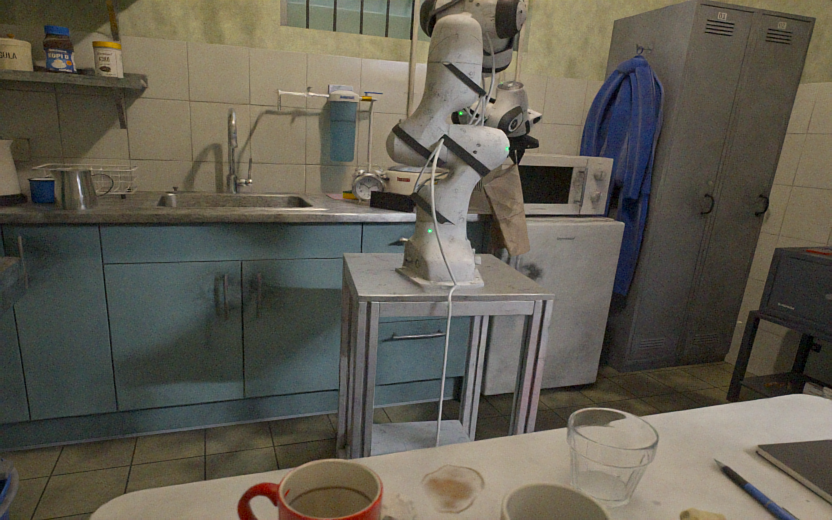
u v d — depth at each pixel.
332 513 0.479
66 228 1.477
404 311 1.074
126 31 1.858
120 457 1.659
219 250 1.623
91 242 1.507
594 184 2.090
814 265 1.927
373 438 1.432
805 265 1.956
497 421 1.981
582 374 2.221
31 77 1.615
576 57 2.415
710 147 2.230
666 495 0.572
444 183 1.167
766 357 2.458
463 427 1.601
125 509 0.513
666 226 2.280
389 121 2.230
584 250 2.040
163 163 2.010
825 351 2.220
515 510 0.444
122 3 1.831
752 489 0.577
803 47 2.229
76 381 1.604
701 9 2.025
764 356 2.467
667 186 2.219
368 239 1.762
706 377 2.457
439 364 1.993
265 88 2.044
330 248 1.730
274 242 1.668
